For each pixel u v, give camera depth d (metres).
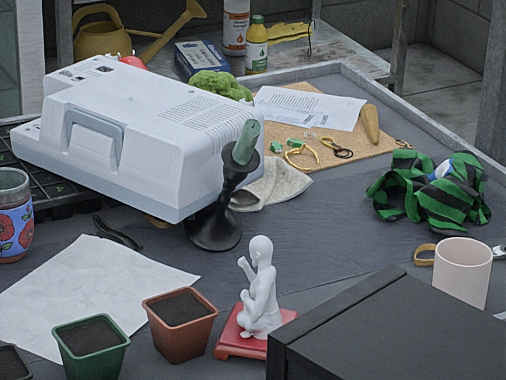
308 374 1.237
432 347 1.249
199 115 1.939
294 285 1.870
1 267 1.885
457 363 1.227
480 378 1.207
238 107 1.964
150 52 3.963
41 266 1.890
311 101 2.444
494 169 2.193
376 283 1.343
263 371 1.683
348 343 1.249
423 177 2.081
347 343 1.249
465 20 4.702
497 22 2.181
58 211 2.002
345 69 2.569
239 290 1.852
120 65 2.123
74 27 3.803
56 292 1.829
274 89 2.488
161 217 1.897
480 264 1.833
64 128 2.000
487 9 4.576
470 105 4.439
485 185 2.093
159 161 1.868
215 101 1.990
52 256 1.917
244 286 1.862
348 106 2.410
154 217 2.035
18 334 1.735
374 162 2.236
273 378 1.269
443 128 2.318
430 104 4.435
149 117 1.934
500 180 2.184
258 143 1.968
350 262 1.932
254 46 4.038
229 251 1.947
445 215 2.034
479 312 1.307
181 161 1.841
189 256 1.931
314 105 2.428
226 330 1.713
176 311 1.686
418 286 1.346
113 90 2.029
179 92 2.019
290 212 2.063
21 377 1.549
